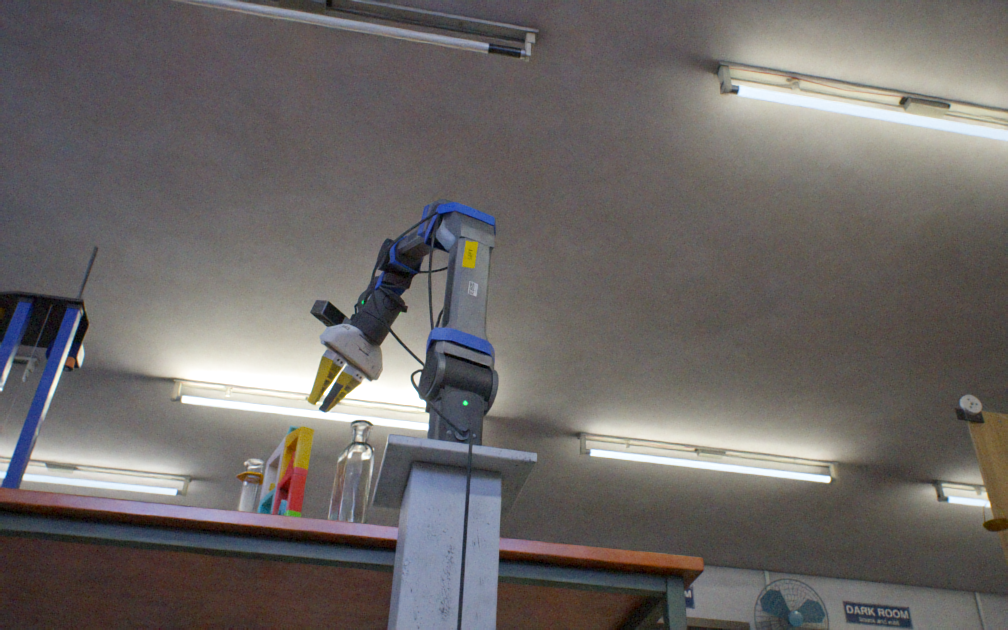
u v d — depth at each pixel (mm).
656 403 4199
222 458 4732
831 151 2965
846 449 4483
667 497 4945
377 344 1591
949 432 4329
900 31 2601
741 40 2640
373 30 2530
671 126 2901
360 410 4319
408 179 3117
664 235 3303
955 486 4745
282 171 3104
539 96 2821
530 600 1400
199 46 2709
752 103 2820
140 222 3325
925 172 3025
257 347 3932
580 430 4410
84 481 4792
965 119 2827
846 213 3188
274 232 3348
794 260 3391
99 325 3836
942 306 3581
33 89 2854
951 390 4046
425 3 2573
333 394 1569
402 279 1600
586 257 3410
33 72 2802
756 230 3269
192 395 4254
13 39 2708
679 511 5075
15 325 1853
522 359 3949
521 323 3745
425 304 3662
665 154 2995
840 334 3744
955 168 3008
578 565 1288
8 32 2689
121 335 3889
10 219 3331
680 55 2687
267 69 2769
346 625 1513
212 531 1225
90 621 1531
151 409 4363
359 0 2561
